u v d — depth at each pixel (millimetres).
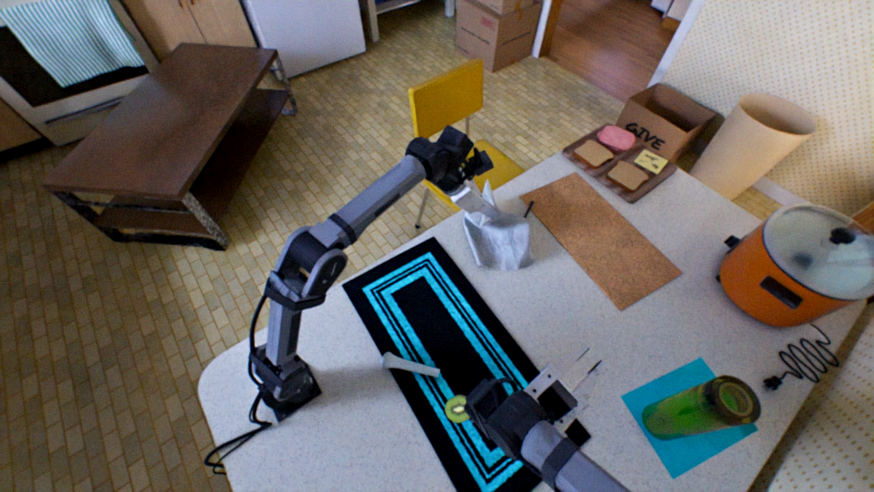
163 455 1356
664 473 725
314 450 733
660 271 992
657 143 2208
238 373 815
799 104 1886
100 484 1301
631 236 1058
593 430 766
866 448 622
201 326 1645
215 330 1636
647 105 2458
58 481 1303
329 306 913
